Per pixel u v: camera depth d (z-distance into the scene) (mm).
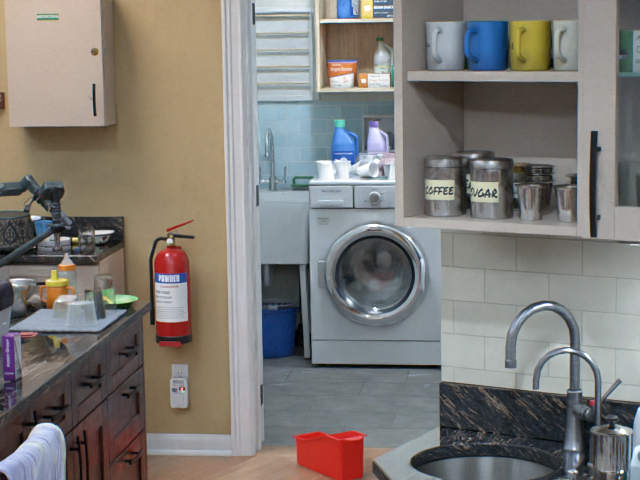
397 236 8373
